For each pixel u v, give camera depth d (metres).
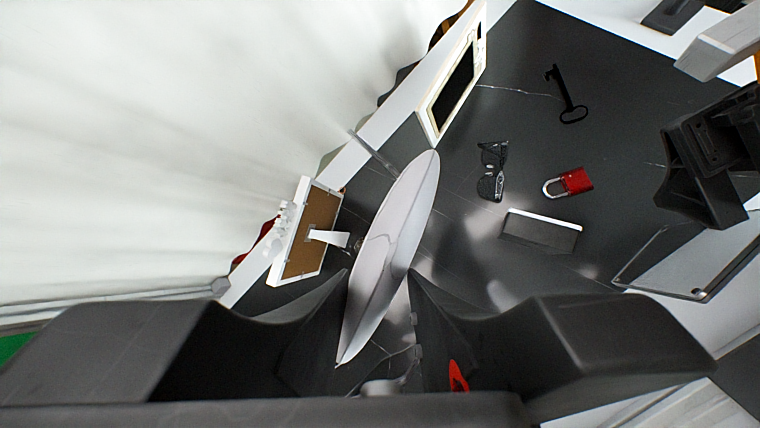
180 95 0.383
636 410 0.360
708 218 0.206
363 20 0.474
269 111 0.494
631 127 0.429
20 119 0.299
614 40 0.461
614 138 0.436
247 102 0.458
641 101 0.429
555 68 0.486
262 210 0.680
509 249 0.473
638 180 0.413
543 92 0.495
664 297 0.379
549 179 0.466
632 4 0.459
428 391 0.099
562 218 0.447
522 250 0.464
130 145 0.384
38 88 0.294
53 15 0.266
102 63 0.309
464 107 0.556
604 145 0.440
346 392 0.557
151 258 0.574
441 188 0.547
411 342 0.518
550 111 0.484
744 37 0.145
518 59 0.525
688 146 0.180
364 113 0.653
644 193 0.408
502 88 0.529
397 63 0.624
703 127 0.177
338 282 0.112
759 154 0.165
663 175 0.402
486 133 0.527
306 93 0.500
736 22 0.149
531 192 0.474
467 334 0.058
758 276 0.345
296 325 0.063
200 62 0.370
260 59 0.406
